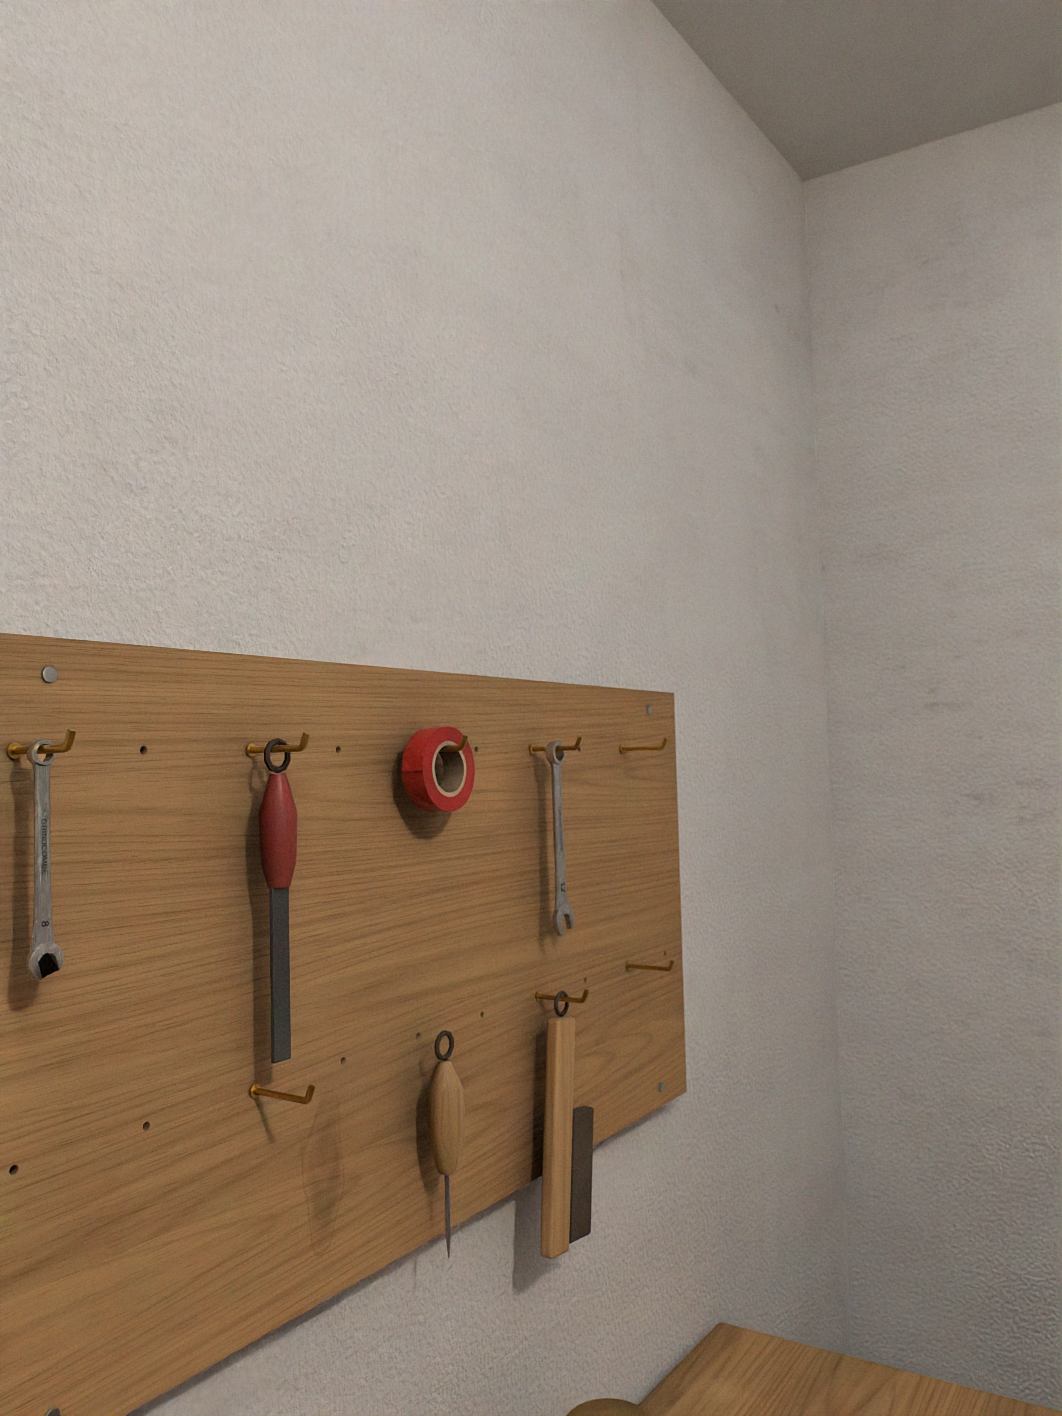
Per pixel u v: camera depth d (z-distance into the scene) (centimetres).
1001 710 156.5
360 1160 77.2
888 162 168.0
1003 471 157.5
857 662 167.9
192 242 72.8
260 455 76.8
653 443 126.6
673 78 136.6
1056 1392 149.3
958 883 158.8
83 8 66.7
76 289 65.4
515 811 95.1
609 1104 105.4
